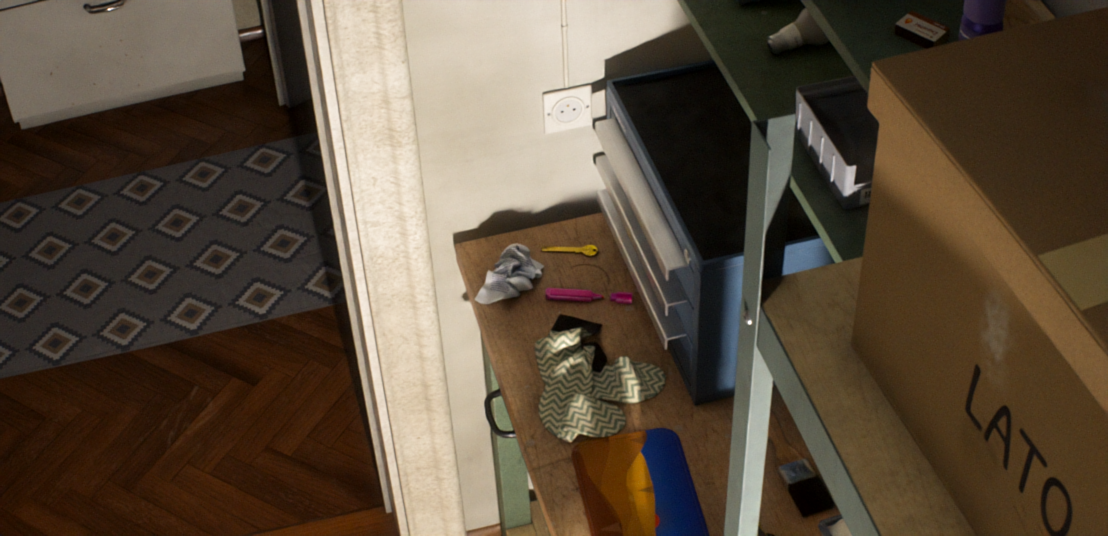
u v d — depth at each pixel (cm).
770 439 235.6
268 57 465.9
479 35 247.6
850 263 125.3
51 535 335.7
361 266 270.2
